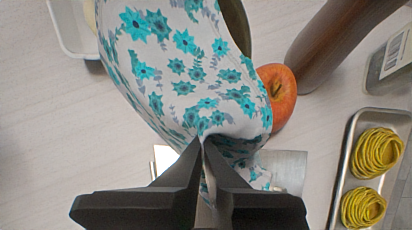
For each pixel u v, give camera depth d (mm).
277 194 57
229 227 61
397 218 1503
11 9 149
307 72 177
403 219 1521
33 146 182
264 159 226
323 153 246
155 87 103
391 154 235
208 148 94
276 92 169
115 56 106
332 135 240
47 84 169
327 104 225
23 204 196
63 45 143
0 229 200
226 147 148
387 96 237
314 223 281
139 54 100
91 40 160
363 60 217
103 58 122
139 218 51
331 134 239
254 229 56
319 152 244
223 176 79
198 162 94
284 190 214
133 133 195
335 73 215
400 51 179
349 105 231
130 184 211
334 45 144
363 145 230
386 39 214
